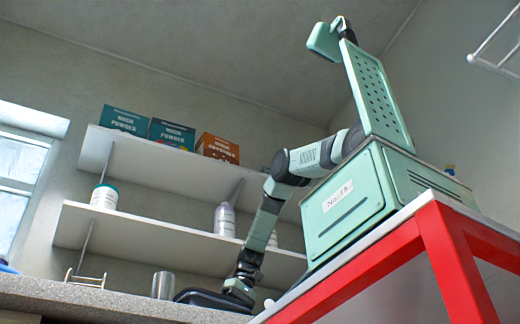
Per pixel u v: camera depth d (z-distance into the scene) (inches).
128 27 91.45
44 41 89.55
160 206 75.40
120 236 62.53
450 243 19.08
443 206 20.70
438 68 79.97
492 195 62.18
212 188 77.83
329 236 30.93
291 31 93.59
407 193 28.78
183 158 72.65
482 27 72.82
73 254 63.77
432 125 77.29
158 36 93.10
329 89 104.08
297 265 69.37
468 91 71.75
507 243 22.37
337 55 44.92
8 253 66.37
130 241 63.41
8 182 72.54
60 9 88.26
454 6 80.64
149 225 61.13
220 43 94.80
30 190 73.25
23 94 78.66
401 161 31.14
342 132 42.90
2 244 67.04
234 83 101.84
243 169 75.24
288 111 107.99
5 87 78.00
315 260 31.40
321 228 32.00
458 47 76.72
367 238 23.29
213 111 97.44
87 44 93.66
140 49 94.97
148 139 75.84
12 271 36.19
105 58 93.91
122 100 87.95
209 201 80.13
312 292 25.40
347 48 38.55
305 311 25.29
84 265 63.41
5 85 78.29
